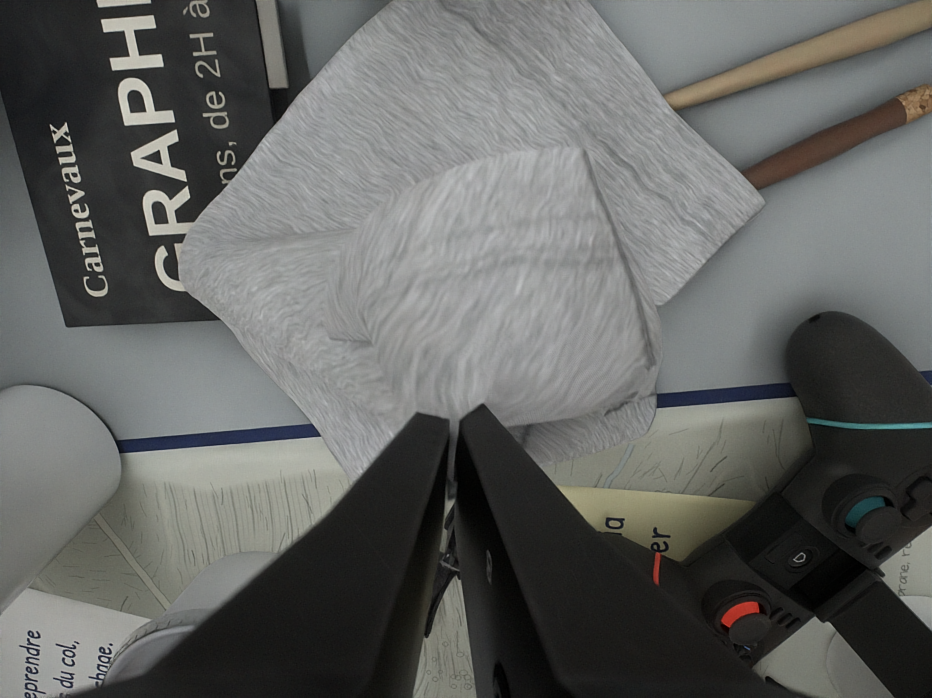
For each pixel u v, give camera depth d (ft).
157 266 0.798
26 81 0.735
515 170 0.379
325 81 0.708
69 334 0.904
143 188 0.768
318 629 0.171
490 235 0.350
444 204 0.364
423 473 0.249
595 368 0.359
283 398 0.919
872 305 0.834
